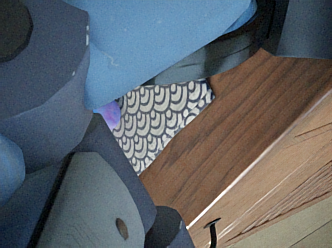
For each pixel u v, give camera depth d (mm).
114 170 60
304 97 356
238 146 427
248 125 410
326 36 317
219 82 426
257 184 586
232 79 412
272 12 320
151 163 550
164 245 66
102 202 50
